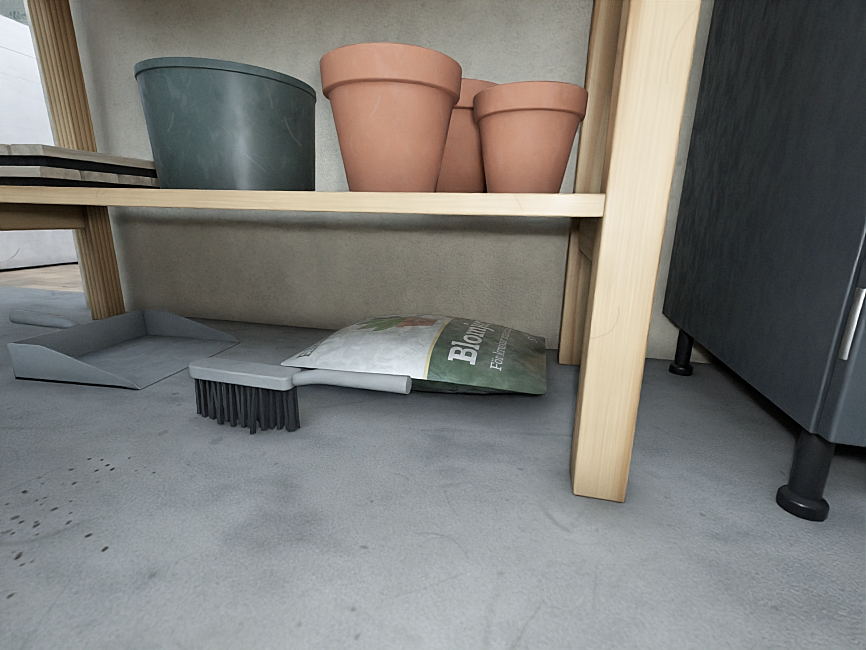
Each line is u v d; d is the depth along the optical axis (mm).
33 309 1051
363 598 287
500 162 446
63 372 618
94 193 449
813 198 353
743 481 423
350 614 276
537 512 371
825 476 368
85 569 309
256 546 329
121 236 1001
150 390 604
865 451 485
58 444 466
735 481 423
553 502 385
